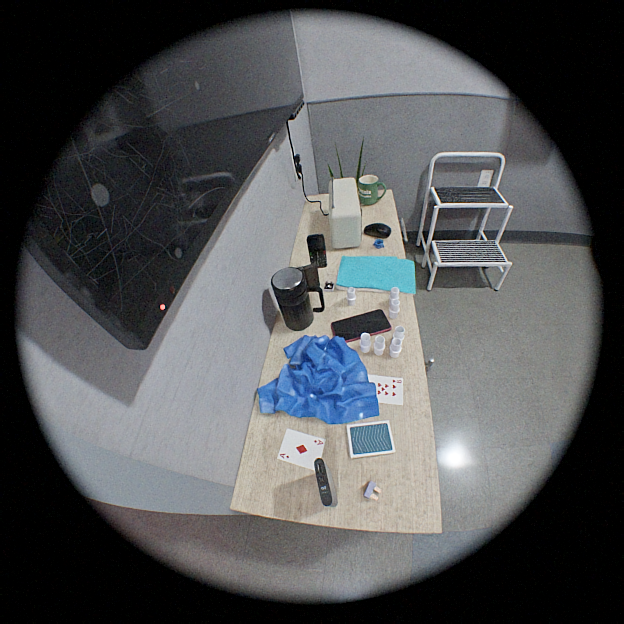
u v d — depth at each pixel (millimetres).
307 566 782
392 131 1268
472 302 1395
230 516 920
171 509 305
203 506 377
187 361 364
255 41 387
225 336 474
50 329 180
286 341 695
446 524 799
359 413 538
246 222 563
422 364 595
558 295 1323
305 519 435
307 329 710
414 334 650
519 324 1257
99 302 158
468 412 1039
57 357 185
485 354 1190
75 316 204
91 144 141
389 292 746
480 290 1439
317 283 800
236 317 517
